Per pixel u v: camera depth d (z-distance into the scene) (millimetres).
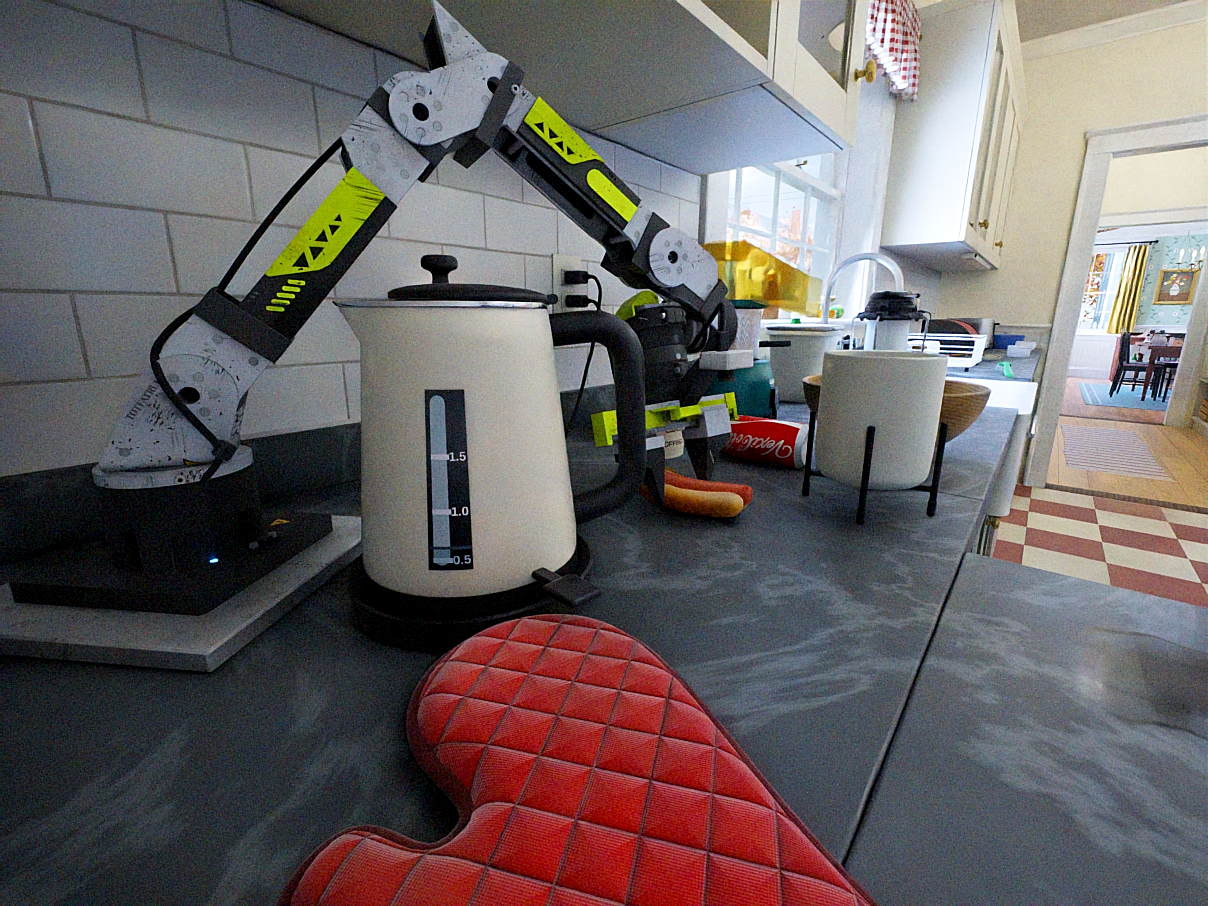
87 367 474
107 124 461
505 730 233
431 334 311
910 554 470
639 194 1033
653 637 347
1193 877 200
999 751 258
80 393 473
